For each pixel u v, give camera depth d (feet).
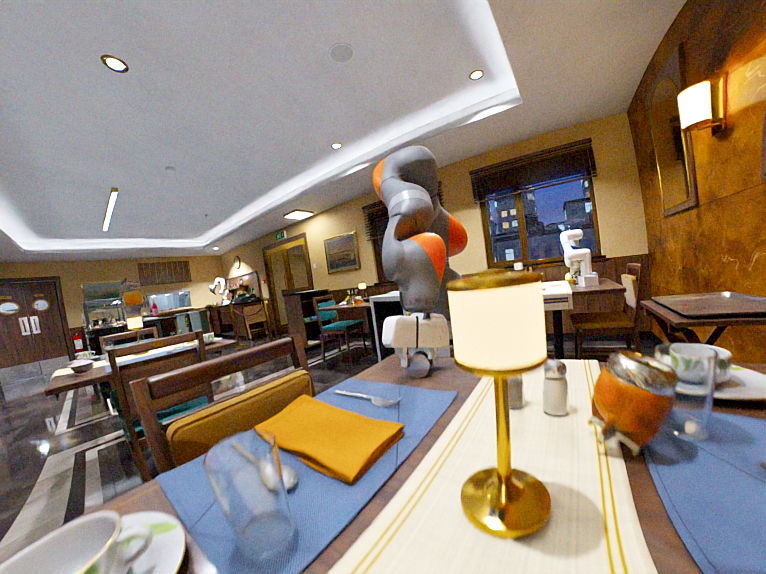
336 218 15.453
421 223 2.430
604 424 0.983
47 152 6.210
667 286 6.231
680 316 2.563
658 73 4.825
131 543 0.698
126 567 0.585
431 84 6.960
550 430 1.154
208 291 24.103
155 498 0.947
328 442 1.271
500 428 0.776
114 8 3.496
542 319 0.673
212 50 4.635
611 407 0.869
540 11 3.893
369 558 0.678
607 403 0.886
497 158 10.043
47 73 4.268
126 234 15.207
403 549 0.698
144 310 19.572
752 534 0.543
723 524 0.561
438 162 10.912
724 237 3.598
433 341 2.207
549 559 0.578
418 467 1.072
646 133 6.124
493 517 0.718
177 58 4.583
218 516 0.857
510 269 10.350
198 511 0.878
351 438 1.287
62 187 8.045
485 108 7.542
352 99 7.258
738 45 3.106
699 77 3.699
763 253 2.932
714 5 3.431
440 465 1.064
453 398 1.641
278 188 13.221
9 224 9.974
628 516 0.629
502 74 6.646
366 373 2.372
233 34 4.393
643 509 0.640
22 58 4.030
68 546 0.610
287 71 5.743
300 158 10.444
